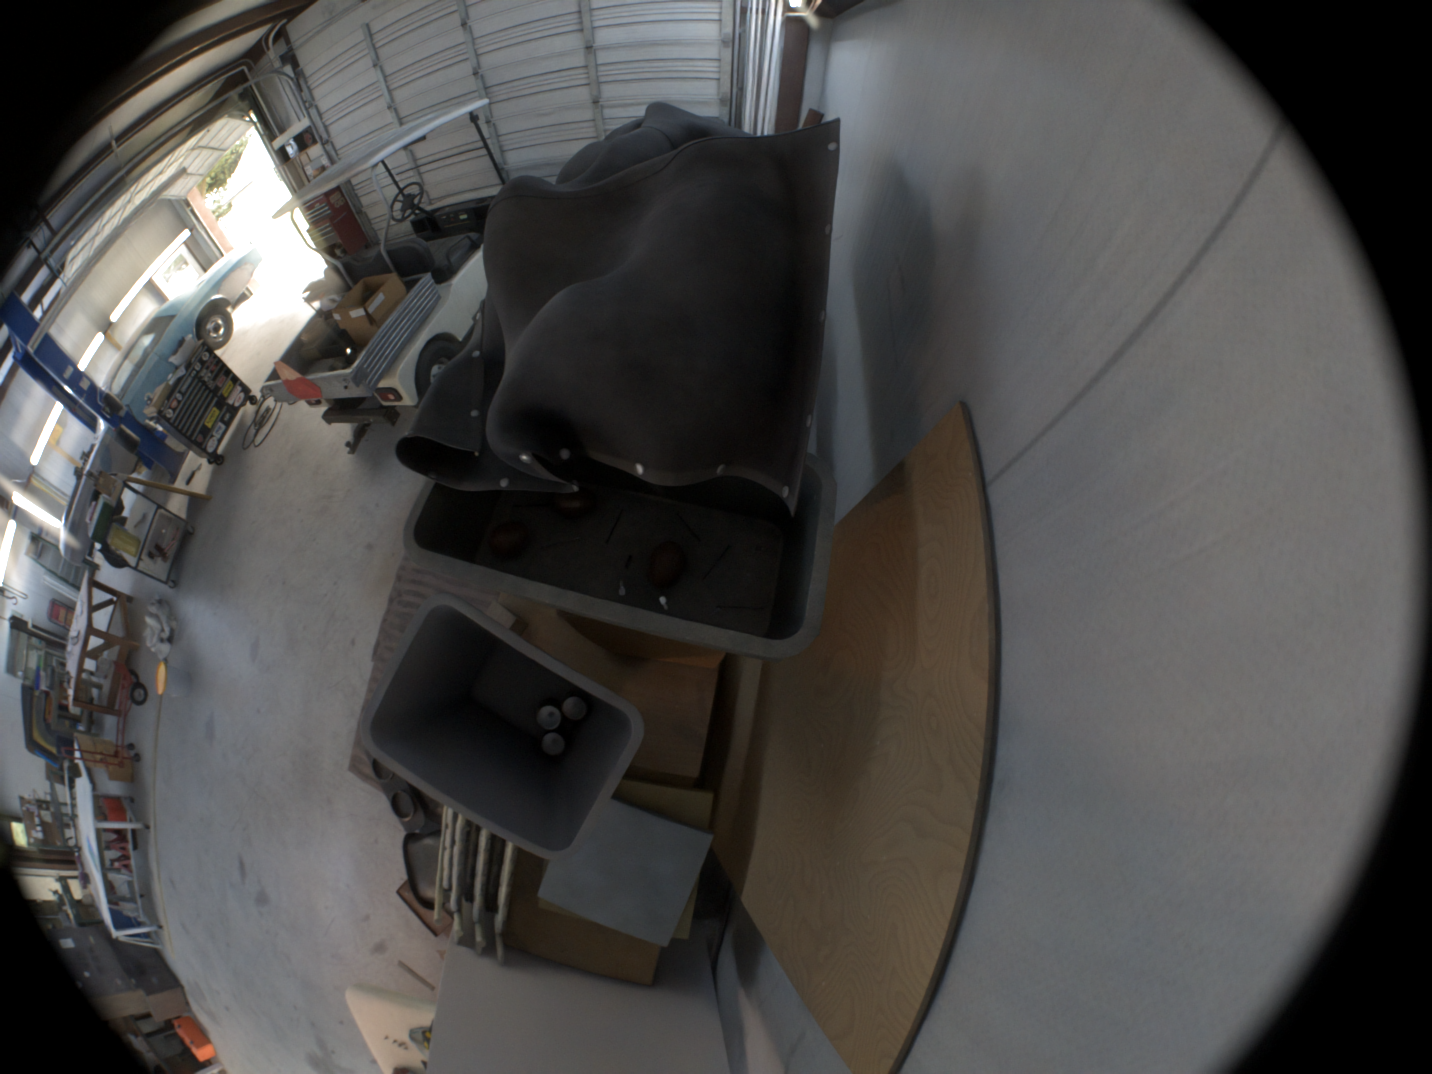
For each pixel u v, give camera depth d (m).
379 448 2.277
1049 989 0.118
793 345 0.475
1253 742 0.063
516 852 0.825
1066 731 0.235
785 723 0.900
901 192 0.673
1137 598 0.188
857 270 1.102
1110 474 0.224
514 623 1.025
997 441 0.403
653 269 0.406
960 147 0.378
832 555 0.862
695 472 0.465
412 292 1.693
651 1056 0.448
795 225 0.432
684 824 0.877
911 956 0.275
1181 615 0.143
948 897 0.276
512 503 0.737
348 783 1.547
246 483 2.260
